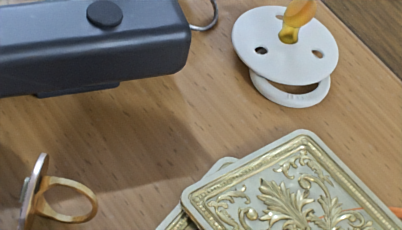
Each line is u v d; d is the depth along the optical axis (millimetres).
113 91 339
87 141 321
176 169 320
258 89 351
